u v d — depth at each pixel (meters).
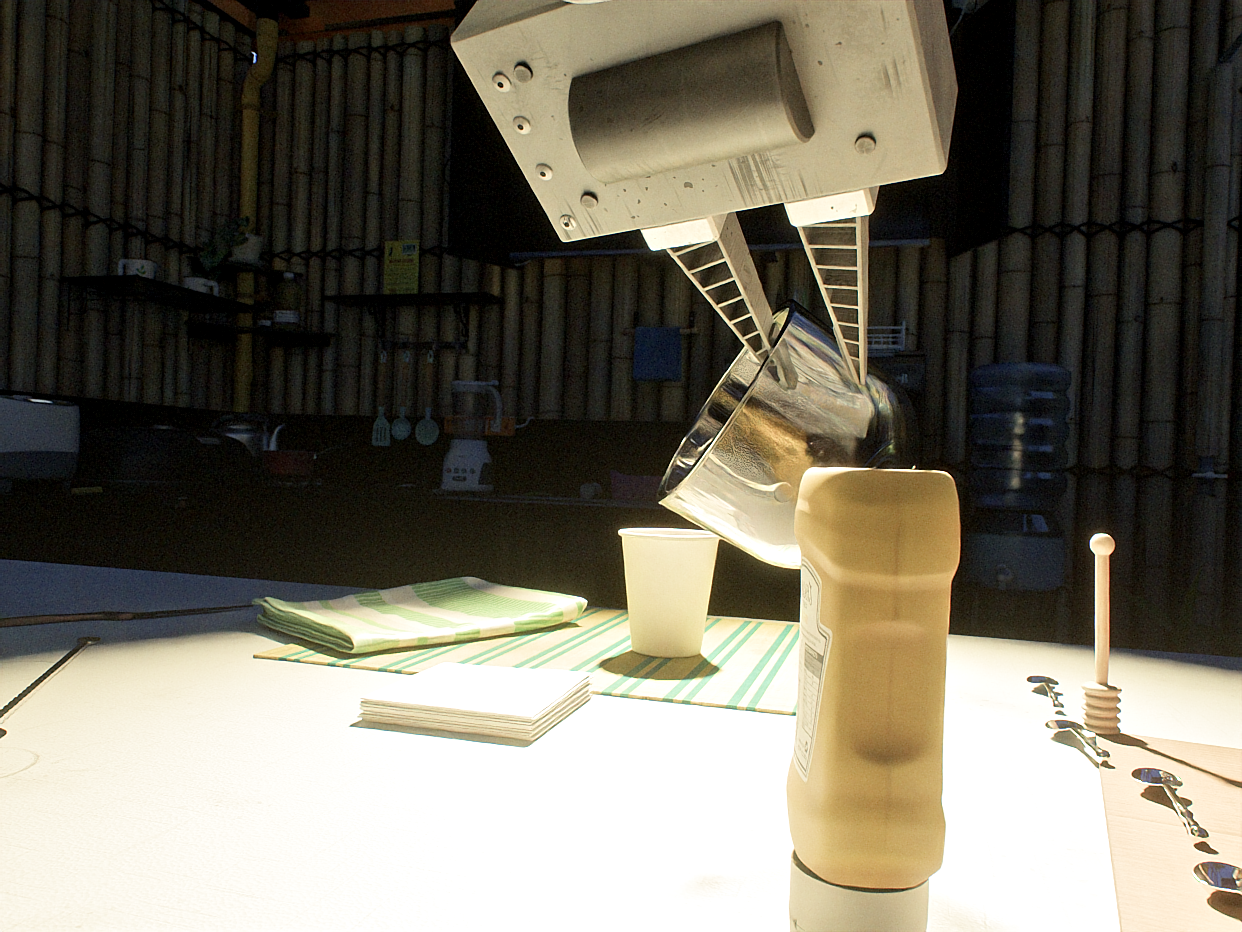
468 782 0.417
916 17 0.244
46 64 2.952
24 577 1.018
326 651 0.675
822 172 0.286
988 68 2.877
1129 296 2.941
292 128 3.837
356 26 3.739
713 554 0.701
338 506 2.970
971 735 0.522
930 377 3.104
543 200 0.327
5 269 2.819
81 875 0.313
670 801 0.402
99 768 0.418
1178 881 0.327
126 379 3.288
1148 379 2.935
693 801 0.403
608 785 0.419
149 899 0.298
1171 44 2.907
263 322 3.704
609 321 3.448
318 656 0.657
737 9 0.254
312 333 3.680
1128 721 0.564
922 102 0.260
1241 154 2.865
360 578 2.981
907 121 0.265
